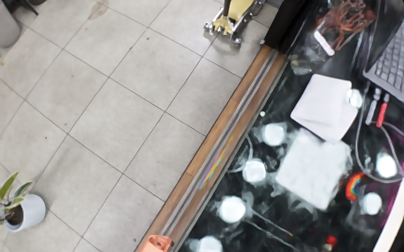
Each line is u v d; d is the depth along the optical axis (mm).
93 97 1433
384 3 351
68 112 1409
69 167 1326
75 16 1589
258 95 647
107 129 1382
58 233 1231
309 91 357
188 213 567
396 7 253
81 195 1287
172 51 1505
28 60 1507
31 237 1220
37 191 1290
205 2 1601
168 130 1378
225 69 1474
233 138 603
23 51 1527
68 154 1345
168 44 1518
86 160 1336
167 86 1446
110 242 1224
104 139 1367
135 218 1258
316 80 360
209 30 1543
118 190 1295
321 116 333
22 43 1545
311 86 360
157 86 1447
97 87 1448
